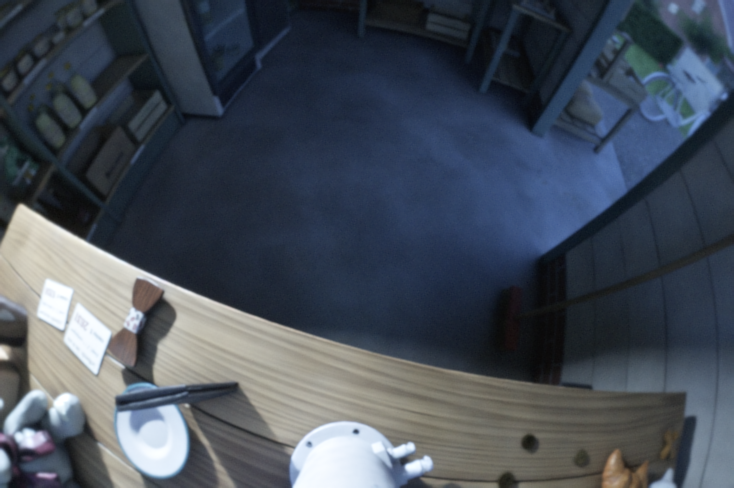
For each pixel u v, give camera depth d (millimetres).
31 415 175
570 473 259
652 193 655
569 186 1619
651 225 650
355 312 1231
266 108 1698
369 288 1277
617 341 705
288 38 2101
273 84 1806
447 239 1396
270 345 320
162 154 1524
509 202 1516
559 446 278
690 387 352
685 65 3245
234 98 1738
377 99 1778
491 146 1682
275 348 319
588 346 848
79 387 260
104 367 280
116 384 274
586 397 305
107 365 282
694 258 406
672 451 235
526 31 1973
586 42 1041
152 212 1359
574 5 1112
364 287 1277
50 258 330
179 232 1323
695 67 2899
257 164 1511
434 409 301
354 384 309
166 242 1297
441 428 292
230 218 1371
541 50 1659
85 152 1109
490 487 260
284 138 1595
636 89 1193
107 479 212
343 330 1197
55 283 312
